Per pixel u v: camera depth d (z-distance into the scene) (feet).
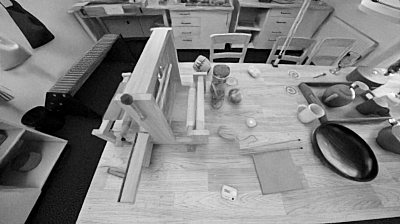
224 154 1.821
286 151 1.824
